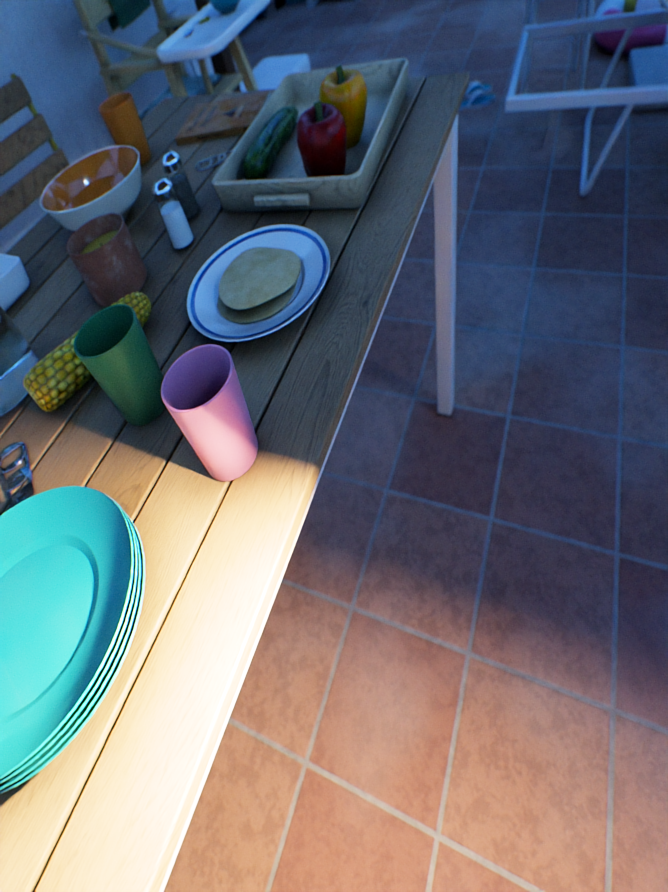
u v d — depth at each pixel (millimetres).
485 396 1434
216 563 432
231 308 617
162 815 331
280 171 814
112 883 316
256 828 964
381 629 1126
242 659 385
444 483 1302
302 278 632
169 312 666
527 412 1371
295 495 454
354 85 738
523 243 1785
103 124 1812
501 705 990
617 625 1025
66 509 459
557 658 1015
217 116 1003
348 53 3292
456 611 1112
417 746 982
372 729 1016
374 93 908
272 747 1038
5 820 351
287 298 606
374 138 721
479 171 2120
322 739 1026
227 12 1547
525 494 1234
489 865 859
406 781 953
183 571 436
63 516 457
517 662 1027
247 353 582
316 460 472
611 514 1158
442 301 1161
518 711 978
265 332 567
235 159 809
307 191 709
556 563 1123
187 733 357
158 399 545
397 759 977
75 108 1701
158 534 463
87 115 1747
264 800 988
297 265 630
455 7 3338
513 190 1985
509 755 941
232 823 977
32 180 1274
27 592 427
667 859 815
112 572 409
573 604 1066
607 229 1727
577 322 1516
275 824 961
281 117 839
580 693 972
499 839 875
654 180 1823
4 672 388
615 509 1163
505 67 2642
